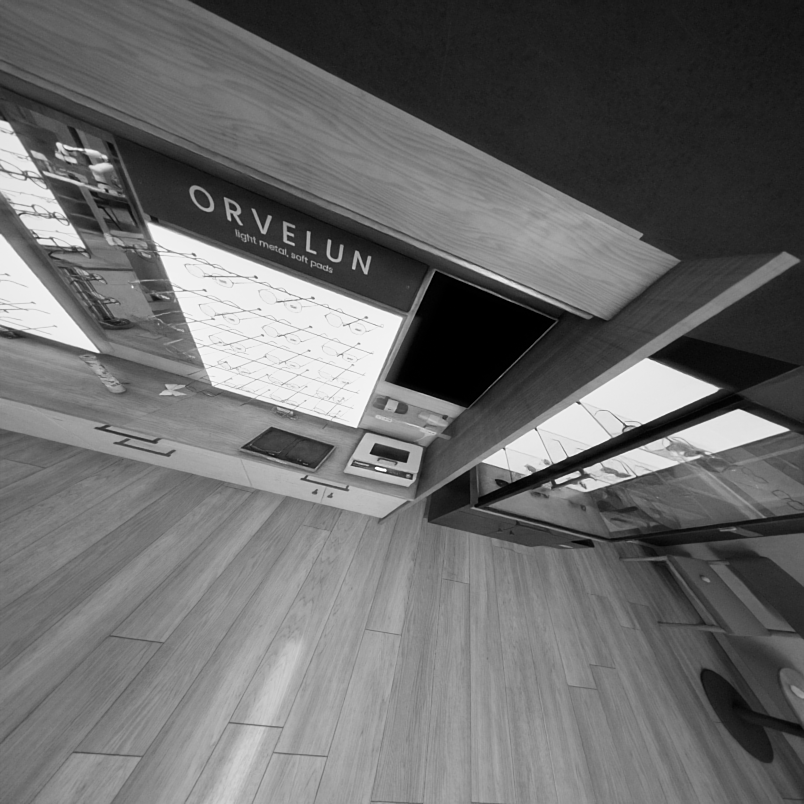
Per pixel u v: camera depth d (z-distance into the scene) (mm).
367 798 741
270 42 410
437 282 629
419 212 381
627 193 488
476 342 751
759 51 356
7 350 950
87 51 303
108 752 667
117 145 504
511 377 768
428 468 1092
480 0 356
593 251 388
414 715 907
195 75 306
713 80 379
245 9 389
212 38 283
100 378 894
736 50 358
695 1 335
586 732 1030
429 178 349
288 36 403
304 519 1352
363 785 756
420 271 611
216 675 830
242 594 1017
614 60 378
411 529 1523
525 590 1451
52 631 791
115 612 866
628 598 1653
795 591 1414
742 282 284
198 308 790
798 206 469
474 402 965
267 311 762
